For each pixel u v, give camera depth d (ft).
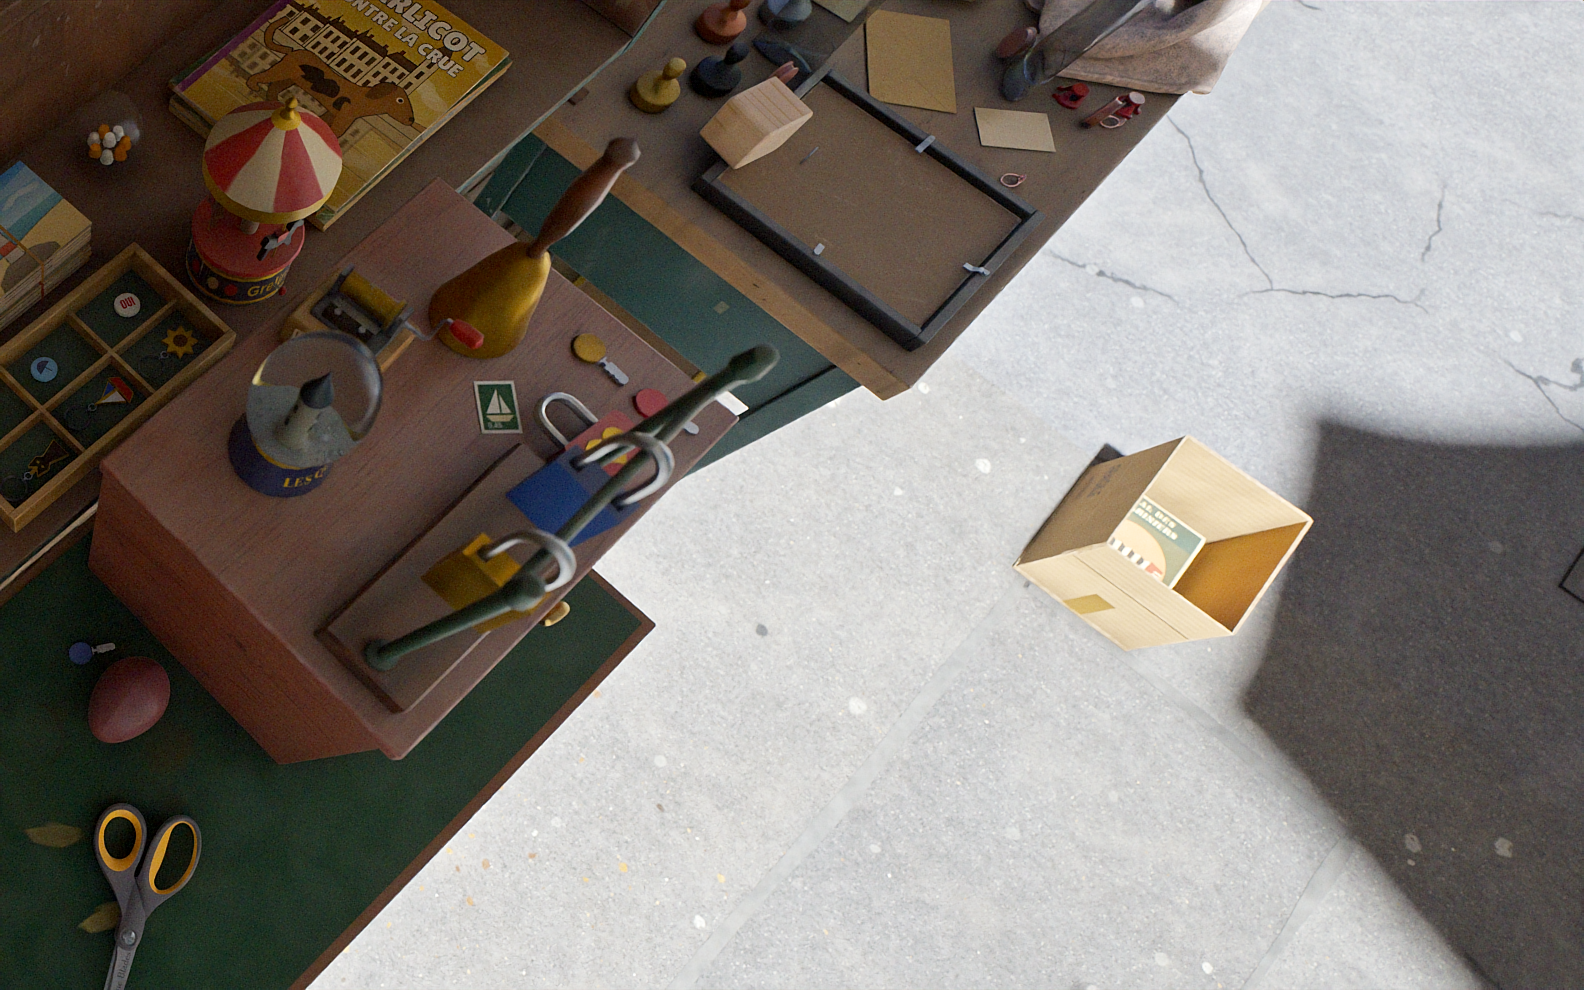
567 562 0.841
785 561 4.931
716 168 2.671
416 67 2.101
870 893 4.435
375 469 1.266
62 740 1.798
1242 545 4.661
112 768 1.780
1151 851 4.456
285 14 2.154
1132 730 4.627
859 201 2.655
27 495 1.874
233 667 1.535
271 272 1.893
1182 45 2.723
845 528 4.976
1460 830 4.444
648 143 2.765
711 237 2.669
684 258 2.852
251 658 1.414
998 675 4.725
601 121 2.792
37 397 1.938
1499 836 4.431
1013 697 4.690
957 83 2.803
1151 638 4.597
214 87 2.098
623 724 4.701
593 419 1.249
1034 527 4.951
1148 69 2.760
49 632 1.861
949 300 2.540
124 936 1.640
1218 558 4.720
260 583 1.223
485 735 1.781
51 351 1.969
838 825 4.531
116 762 1.783
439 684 1.178
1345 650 4.715
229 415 1.295
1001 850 4.477
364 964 4.401
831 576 4.900
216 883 1.714
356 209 2.078
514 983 4.360
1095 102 2.771
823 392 2.768
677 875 4.482
